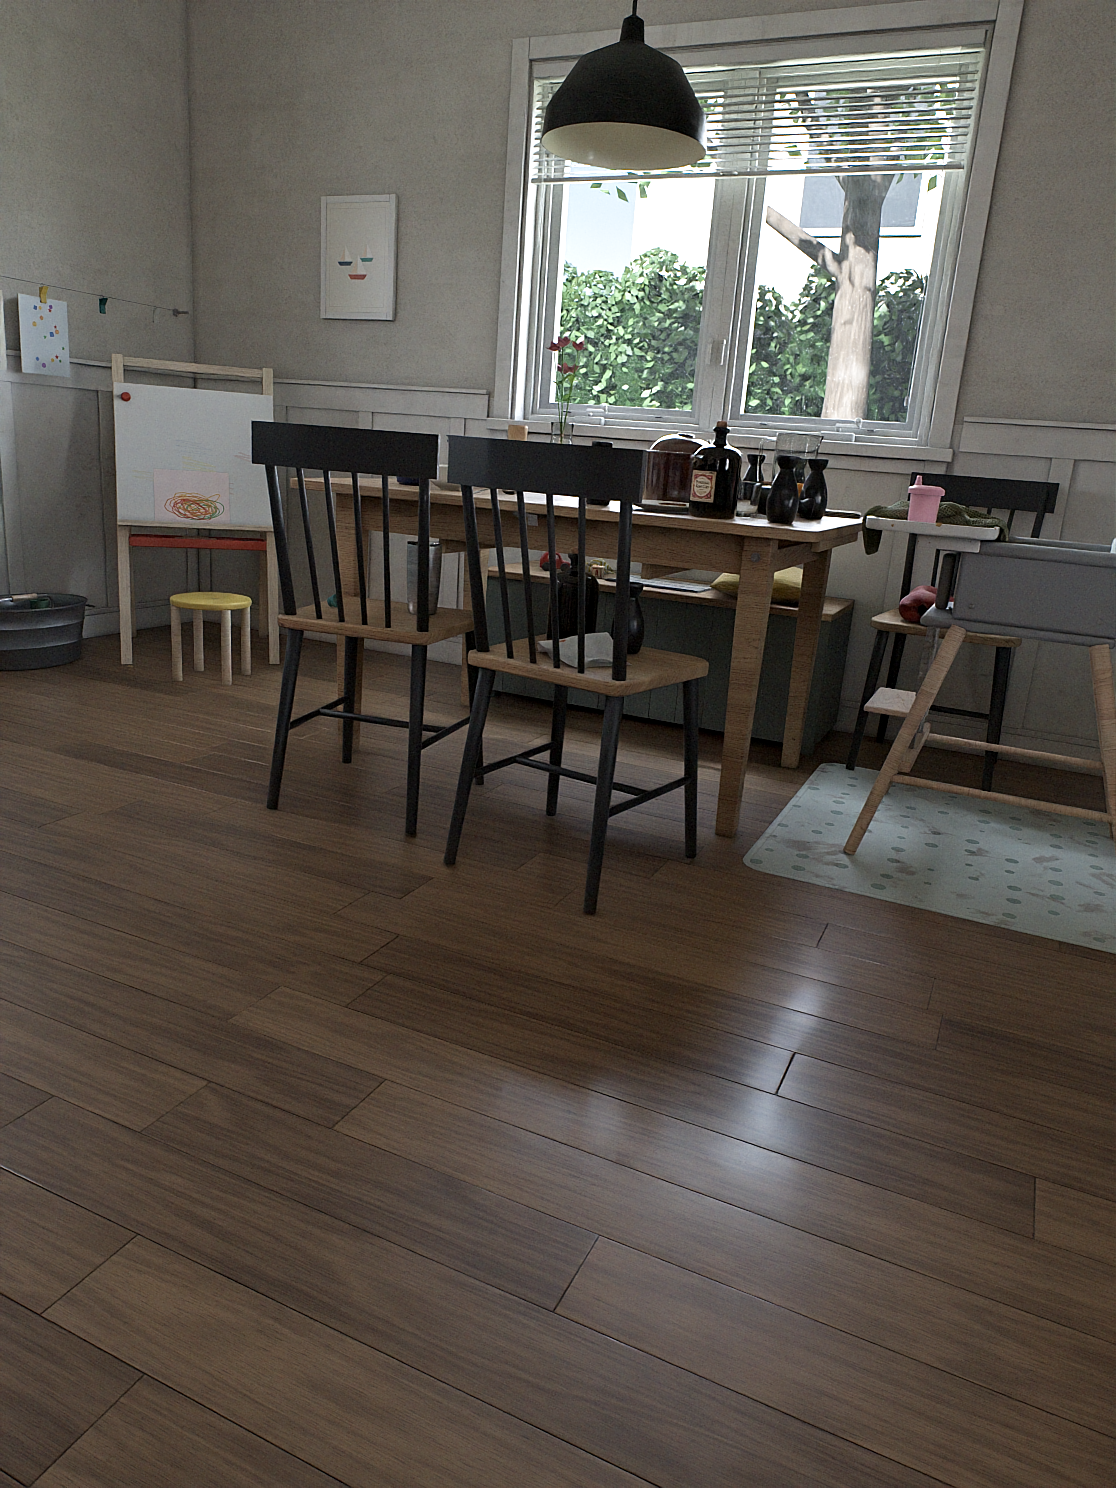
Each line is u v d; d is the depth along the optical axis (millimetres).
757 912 2095
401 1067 1492
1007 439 3180
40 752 2731
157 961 1730
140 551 4334
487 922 1961
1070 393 3094
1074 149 2960
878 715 3521
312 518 4336
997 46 2969
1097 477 3111
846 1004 1762
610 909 2057
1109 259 2981
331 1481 897
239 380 4336
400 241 3897
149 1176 1240
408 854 2251
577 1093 1463
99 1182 1224
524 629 3564
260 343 4257
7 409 3667
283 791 2579
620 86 2396
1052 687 3288
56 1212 1174
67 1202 1190
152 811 2384
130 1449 911
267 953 1784
